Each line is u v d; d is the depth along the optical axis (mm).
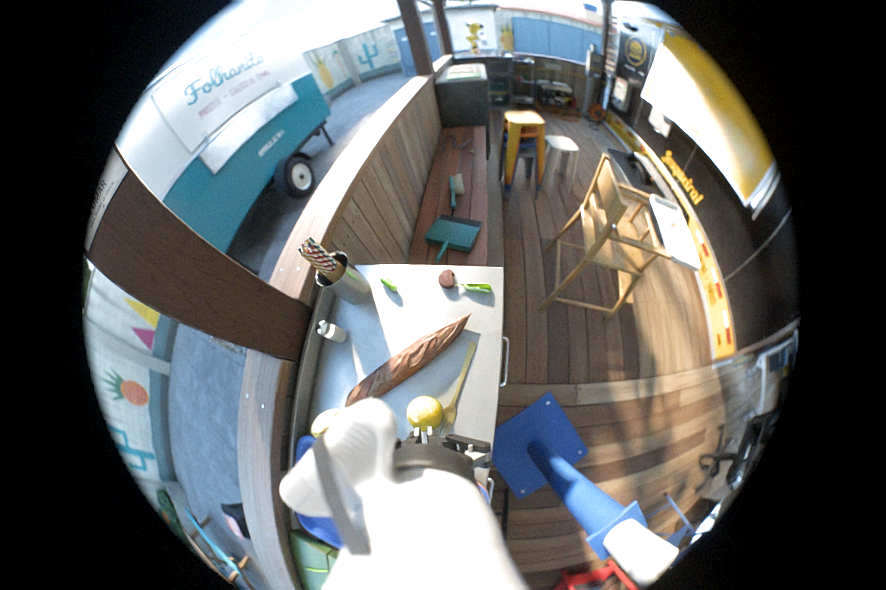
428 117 1319
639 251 769
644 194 680
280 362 372
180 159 635
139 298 83
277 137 1750
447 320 457
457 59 1948
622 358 1069
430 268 517
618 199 541
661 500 462
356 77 6416
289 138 1949
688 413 720
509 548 667
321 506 61
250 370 376
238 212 1505
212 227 1220
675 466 567
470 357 414
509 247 1543
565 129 2216
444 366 418
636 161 1806
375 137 706
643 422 848
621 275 984
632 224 833
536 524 730
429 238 1066
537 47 4342
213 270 224
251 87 1011
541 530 697
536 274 1420
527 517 772
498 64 2159
